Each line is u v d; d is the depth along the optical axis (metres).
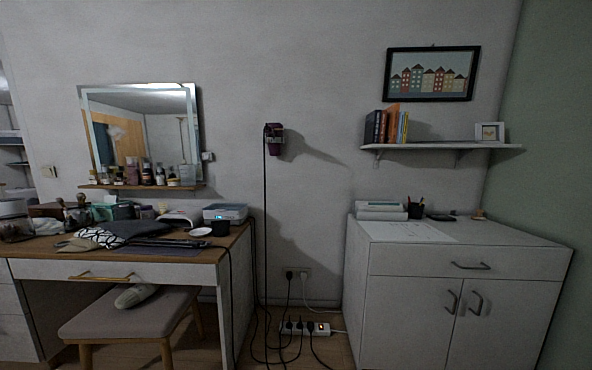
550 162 0.737
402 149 0.989
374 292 0.724
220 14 0.906
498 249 0.667
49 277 0.689
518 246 0.675
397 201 1.045
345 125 0.979
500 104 0.925
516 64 0.862
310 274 1.153
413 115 0.954
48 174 1.100
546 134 0.751
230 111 0.993
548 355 0.734
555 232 0.719
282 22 0.901
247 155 1.034
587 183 0.640
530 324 0.719
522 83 0.837
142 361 0.873
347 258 1.043
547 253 0.661
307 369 0.843
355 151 1.002
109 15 0.930
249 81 0.959
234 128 1.009
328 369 0.843
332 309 1.174
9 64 0.999
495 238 0.735
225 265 0.725
